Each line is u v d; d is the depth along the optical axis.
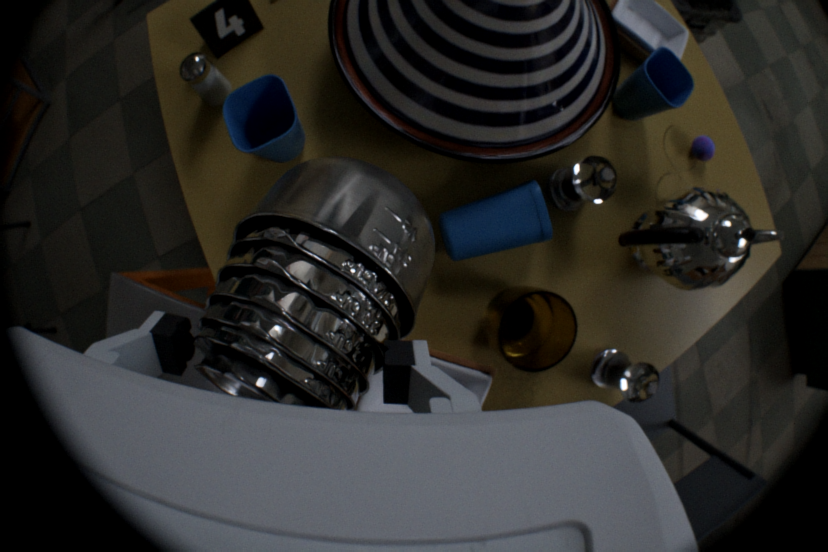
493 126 0.365
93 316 0.996
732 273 0.352
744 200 0.489
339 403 0.118
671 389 0.728
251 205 0.412
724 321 1.257
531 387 0.419
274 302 0.109
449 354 0.380
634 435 0.078
